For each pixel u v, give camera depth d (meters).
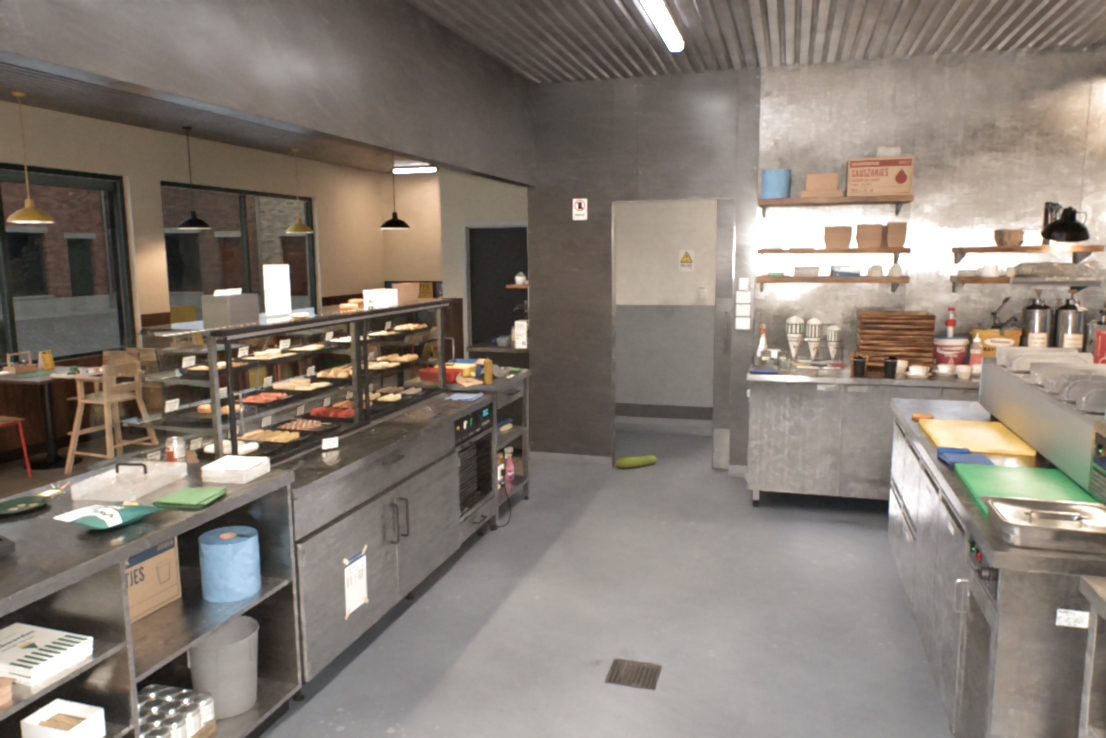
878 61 5.297
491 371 4.742
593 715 2.897
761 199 5.322
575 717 2.886
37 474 6.202
